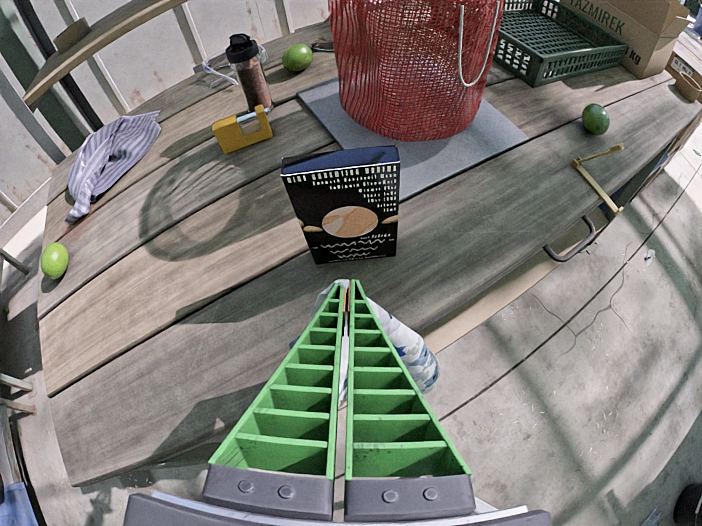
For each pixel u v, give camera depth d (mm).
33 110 415
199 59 1695
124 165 462
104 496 872
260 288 345
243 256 364
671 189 1364
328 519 79
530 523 65
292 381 133
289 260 366
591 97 473
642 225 1271
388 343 144
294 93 496
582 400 972
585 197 370
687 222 1256
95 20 1063
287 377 131
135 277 364
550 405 984
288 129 453
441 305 323
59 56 463
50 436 976
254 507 76
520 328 1124
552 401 990
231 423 284
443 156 402
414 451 98
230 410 289
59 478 878
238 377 304
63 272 366
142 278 362
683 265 1149
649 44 433
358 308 173
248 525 66
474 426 988
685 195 1340
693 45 791
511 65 490
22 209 1543
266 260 360
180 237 384
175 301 345
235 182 415
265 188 406
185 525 61
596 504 771
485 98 465
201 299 344
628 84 506
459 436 978
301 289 341
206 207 402
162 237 387
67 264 374
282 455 101
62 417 279
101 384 301
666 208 1307
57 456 932
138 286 358
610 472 819
